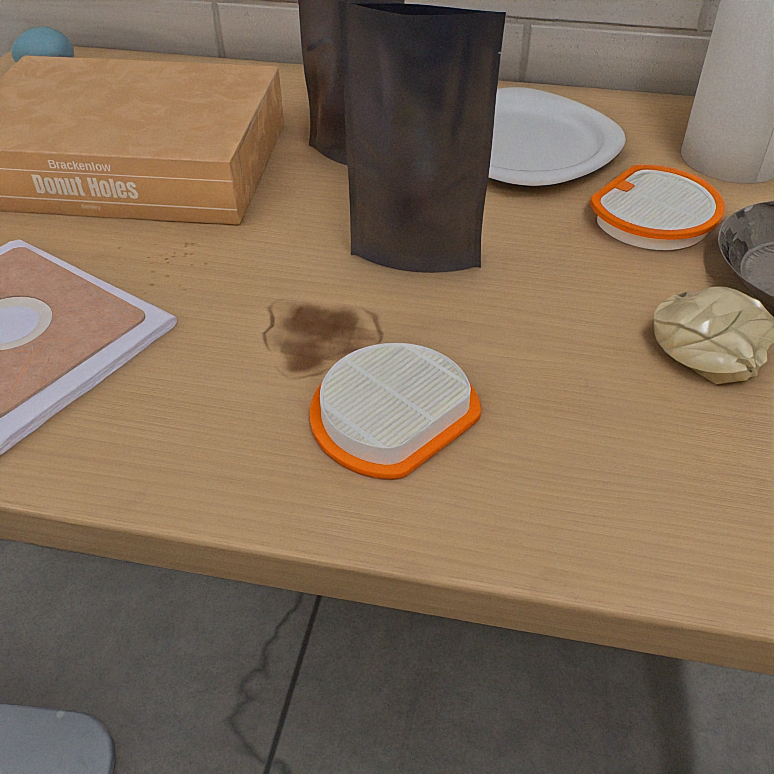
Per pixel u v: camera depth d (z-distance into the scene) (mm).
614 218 780
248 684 1250
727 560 533
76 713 753
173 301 729
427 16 599
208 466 591
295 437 611
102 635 1310
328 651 1289
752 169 860
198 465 592
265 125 884
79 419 625
